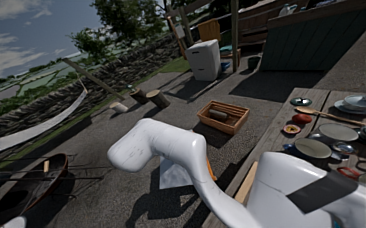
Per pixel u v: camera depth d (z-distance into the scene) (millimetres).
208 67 2024
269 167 143
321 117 480
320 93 568
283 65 1669
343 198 100
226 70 2474
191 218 847
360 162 344
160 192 1057
